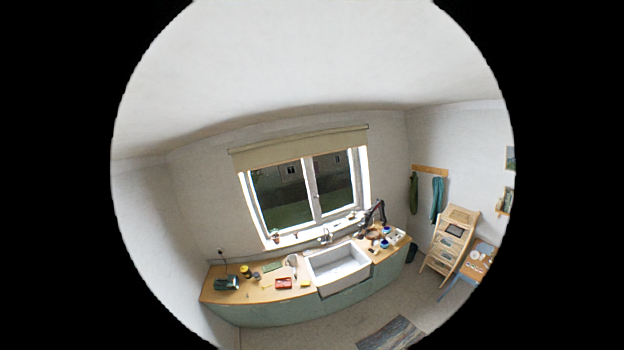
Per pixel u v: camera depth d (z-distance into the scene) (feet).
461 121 2.835
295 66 1.208
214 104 1.504
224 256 4.027
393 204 6.030
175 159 3.173
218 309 2.145
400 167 5.853
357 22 0.581
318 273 4.257
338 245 4.754
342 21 0.582
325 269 4.406
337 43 0.871
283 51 0.898
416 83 1.773
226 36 0.498
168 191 2.921
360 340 1.927
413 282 3.789
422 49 0.745
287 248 4.612
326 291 3.209
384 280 3.966
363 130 4.909
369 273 3.665
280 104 2.477
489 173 1.900
